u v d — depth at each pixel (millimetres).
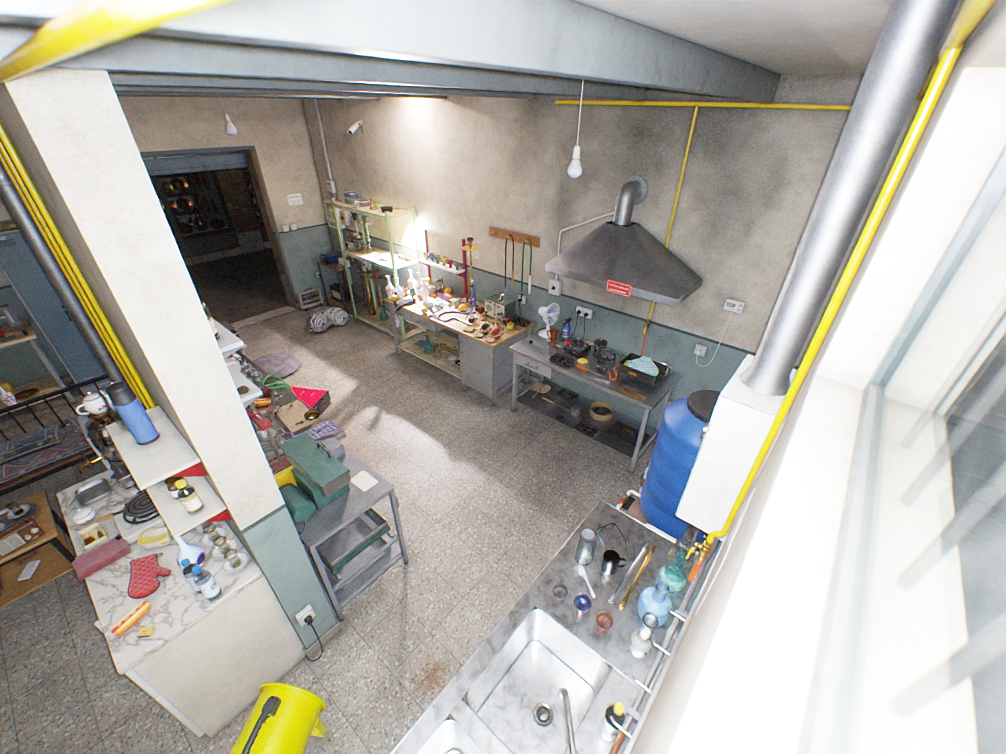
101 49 956
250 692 2222
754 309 3090
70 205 1058
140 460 1559
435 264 5047
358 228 6035
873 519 448
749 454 1307
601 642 1753
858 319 737
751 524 646
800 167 2574
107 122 1055
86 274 1538
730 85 1870
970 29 509
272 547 1963
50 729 2127
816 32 1191
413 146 4644
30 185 1359
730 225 2961
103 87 1027
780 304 1192
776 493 561
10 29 847
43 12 391
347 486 2499
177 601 1860
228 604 1911
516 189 4005
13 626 2550
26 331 4095
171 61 1057
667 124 2949
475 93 3013
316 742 2125
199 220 8425
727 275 3113
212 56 1115
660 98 2908
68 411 4373
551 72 969
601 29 1041
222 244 8726
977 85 543
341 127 5323
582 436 4187
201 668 1921
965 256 553
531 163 3783
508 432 4220
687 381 3689
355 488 2543
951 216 610
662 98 2900
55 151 1004
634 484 3660
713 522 1506
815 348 947
